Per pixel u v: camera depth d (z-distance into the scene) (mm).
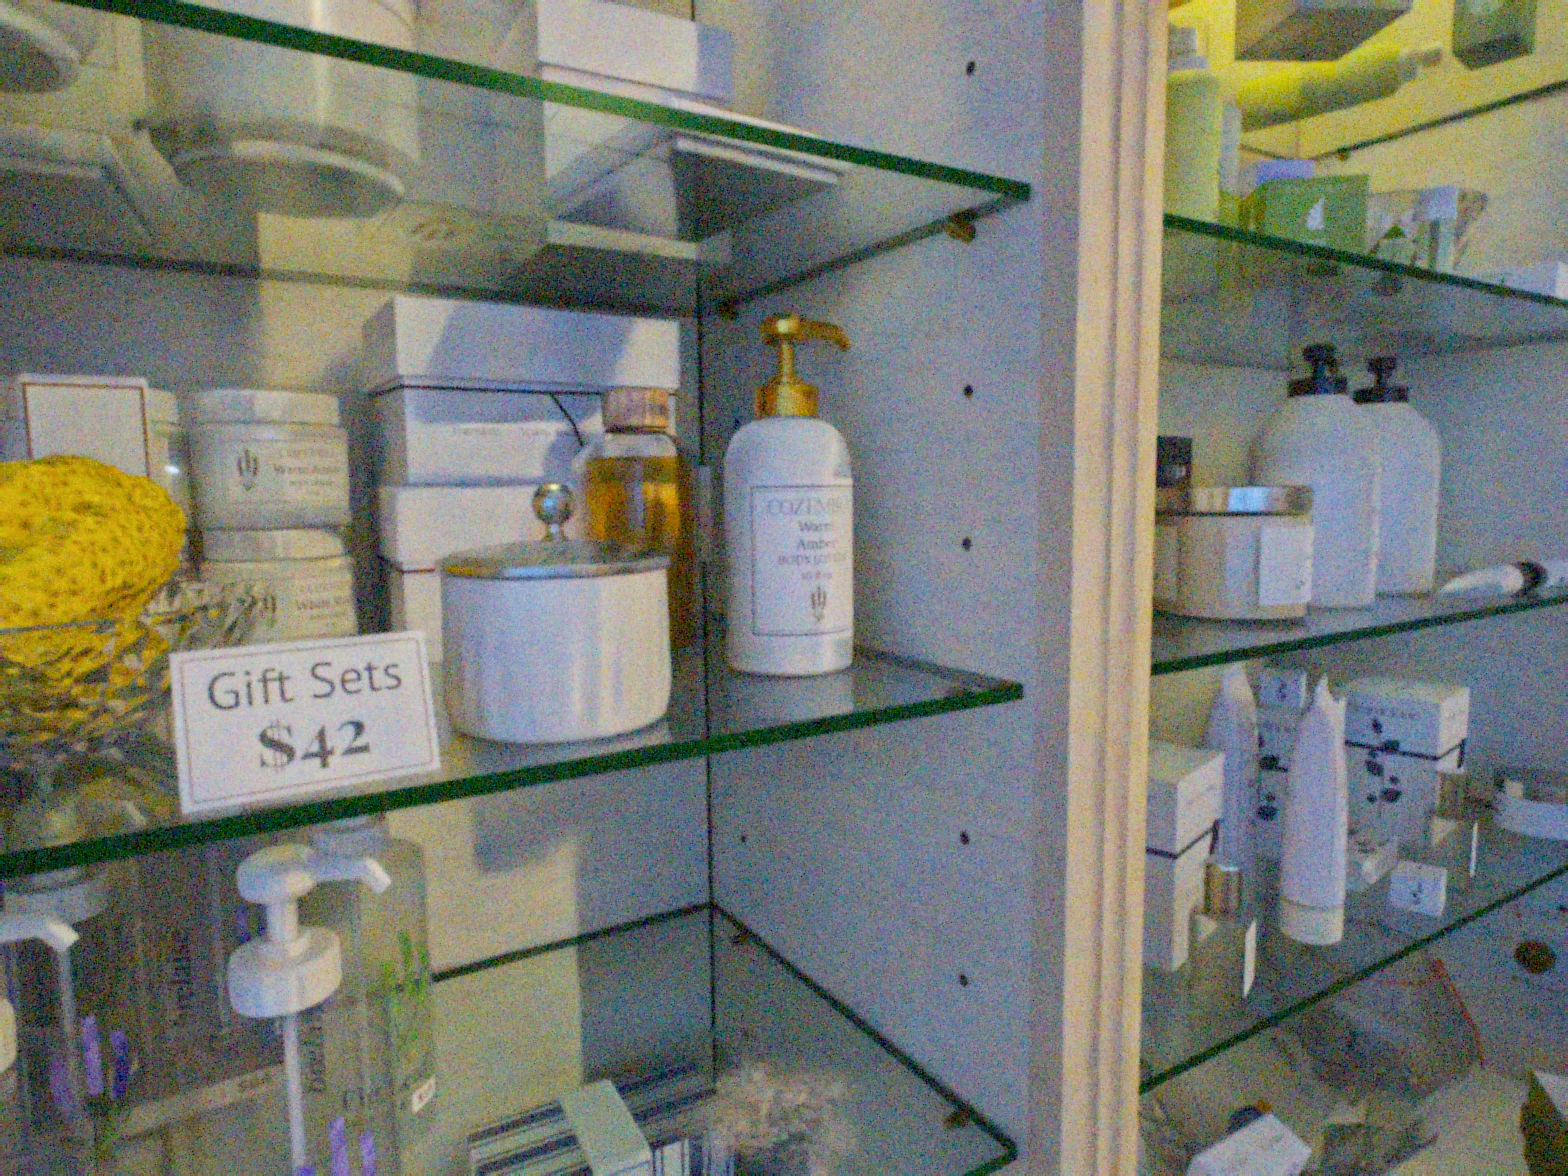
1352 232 567
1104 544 405
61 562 289
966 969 466
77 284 484
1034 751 417
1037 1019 426
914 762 491
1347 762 829
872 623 515
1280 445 647
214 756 268
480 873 616
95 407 421
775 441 427
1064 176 383
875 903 529
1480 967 914
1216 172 598
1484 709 898
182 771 263
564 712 323
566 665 322
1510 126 852
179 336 508
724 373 641
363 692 293
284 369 535
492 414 488
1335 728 611
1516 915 876
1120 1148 441
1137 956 436
